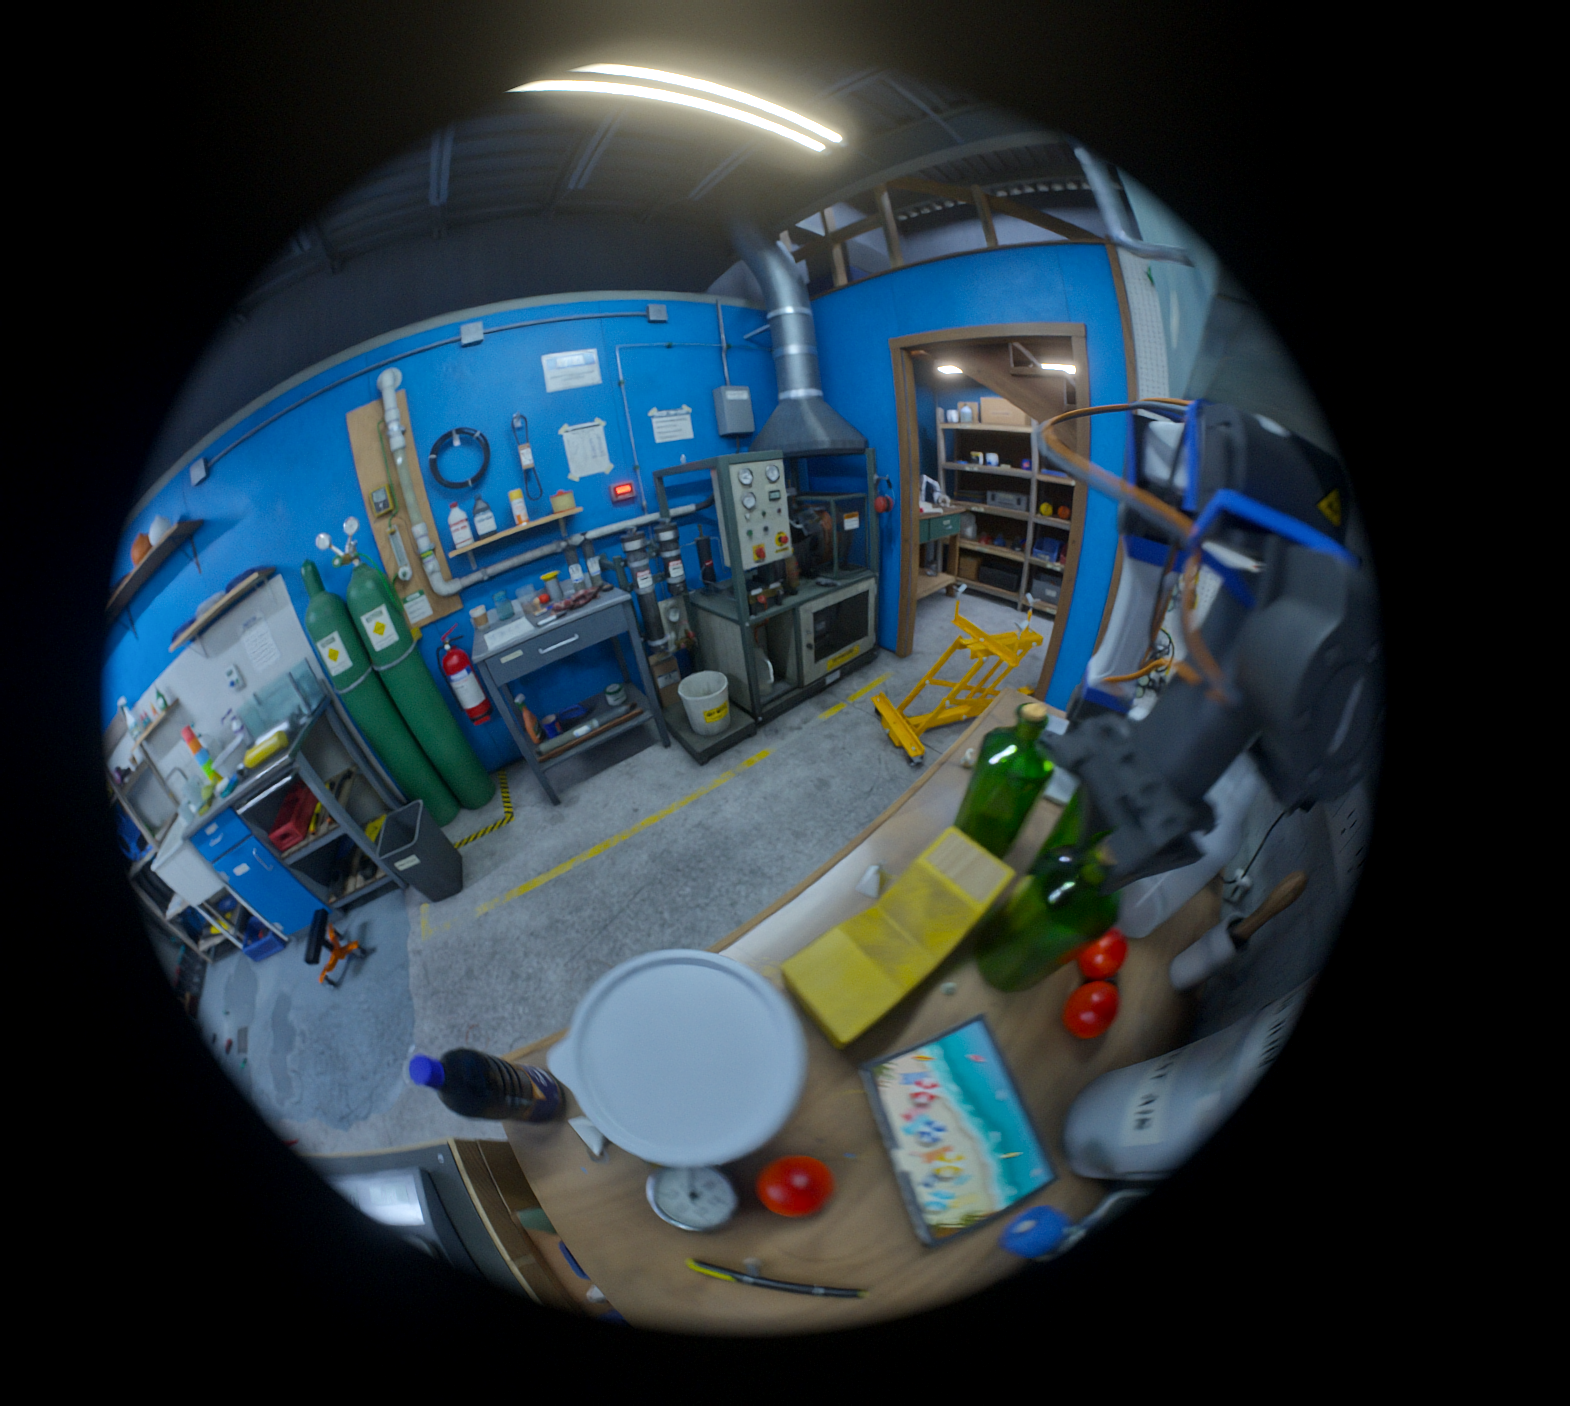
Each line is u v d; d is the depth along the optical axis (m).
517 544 1.648
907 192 1.358
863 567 2.227
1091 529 1.180
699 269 1.504
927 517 2.529
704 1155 0.090
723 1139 0.100
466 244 0.730
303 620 1.042
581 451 1.633
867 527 2.069
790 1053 0.133
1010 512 2.599
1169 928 0.208
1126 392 0.731
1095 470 0.124
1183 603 0.088
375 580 1.118
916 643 2.646
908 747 1.651
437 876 1.206
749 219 0.982
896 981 0.243
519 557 1.622
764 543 1.623
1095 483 0.126
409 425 1.051
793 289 1.311
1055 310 0.743
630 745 2.091
